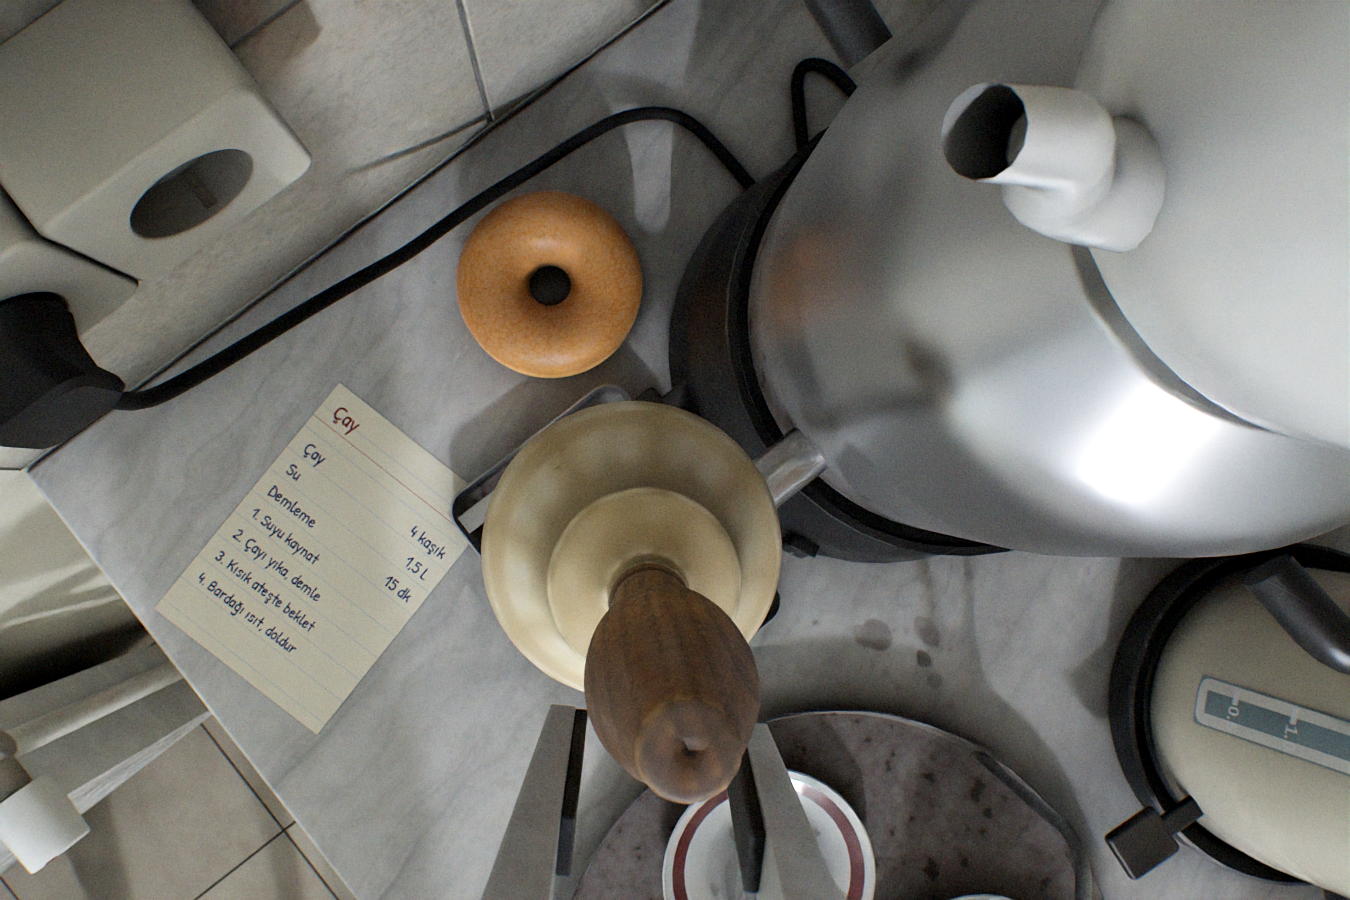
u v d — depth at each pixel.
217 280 0.467
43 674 0.996
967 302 0.227
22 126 0.255
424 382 0.520
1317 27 0.138
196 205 0.309
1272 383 0.166
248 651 0.509
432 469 0.518
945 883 0.522
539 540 0.245
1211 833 0.522
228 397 0.514
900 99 0.242
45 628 0.834
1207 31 0.152
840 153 0.279
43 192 0.255
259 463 0.513
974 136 0.125
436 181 0.525
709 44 0.537
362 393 0.518
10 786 0.656
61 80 0.256
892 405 0.264
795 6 0.541
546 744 0.148
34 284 0.274
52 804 0.658
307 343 0.517
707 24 0.538
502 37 0.446
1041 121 0.113
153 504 0.509
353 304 0.520
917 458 0.274
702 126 0.529
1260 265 0.154
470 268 0.486
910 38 0.266
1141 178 0.158
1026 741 0.532
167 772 1.370
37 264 0.266
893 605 0.531
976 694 0.531
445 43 0.416
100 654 1.112
